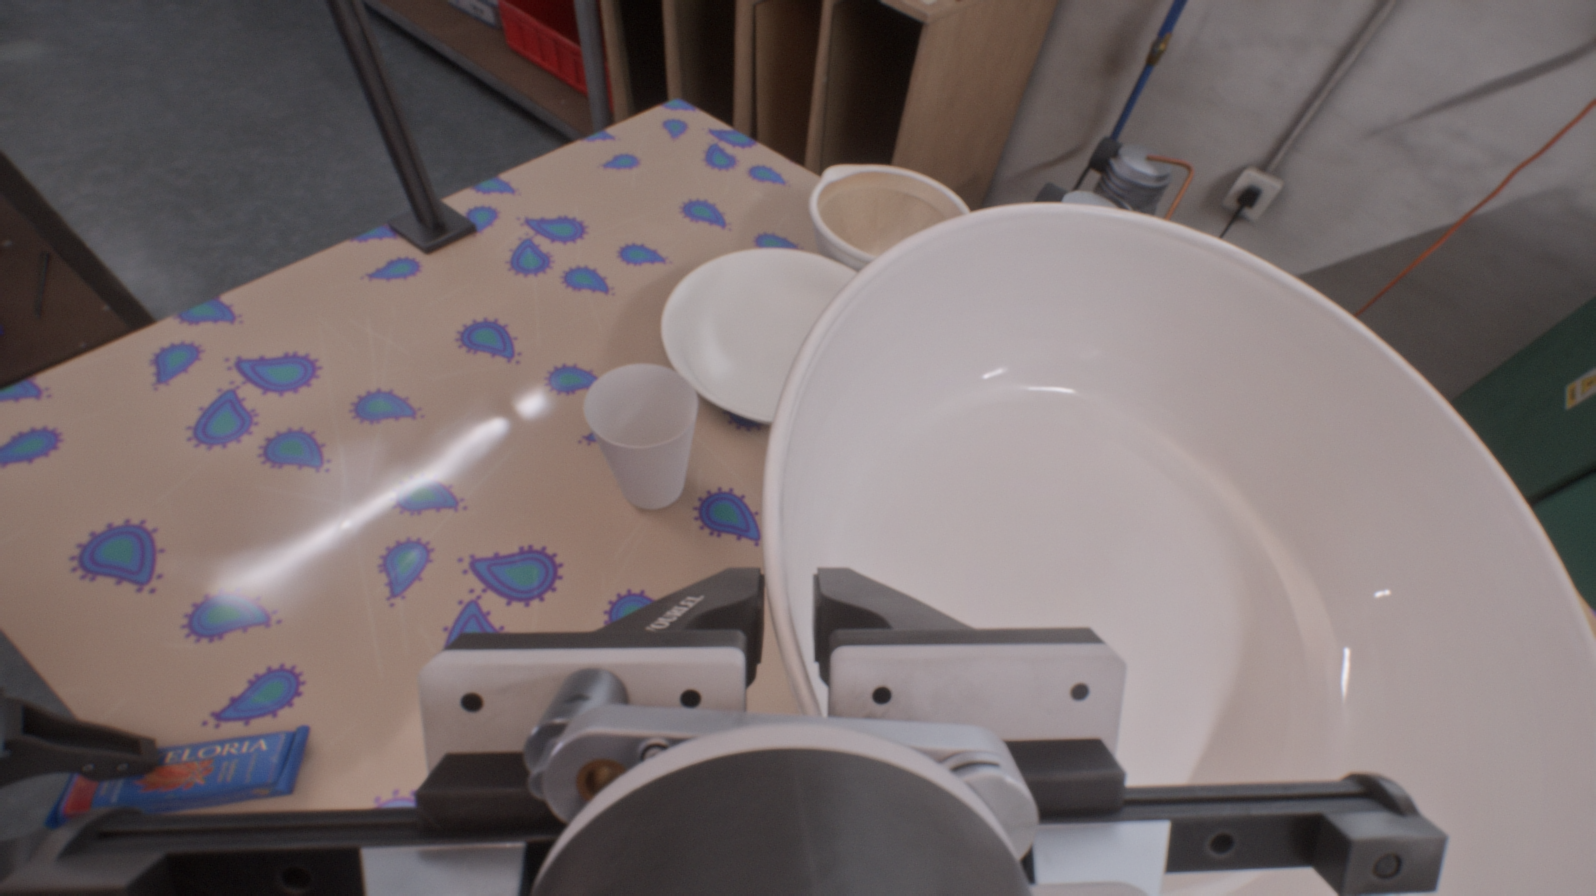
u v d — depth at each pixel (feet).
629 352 2.136
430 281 2.175
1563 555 3.219
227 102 6.496
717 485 1.901
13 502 1.562
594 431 1.514
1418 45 4.060
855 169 2.465
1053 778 0.292
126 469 1.651
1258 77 4.623
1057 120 5.614
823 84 4.542
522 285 2.231
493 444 1.860
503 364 2.027
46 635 1.416
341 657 1.483
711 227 2.571
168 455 1.689
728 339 2.161
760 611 0.487
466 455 1.826
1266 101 4.675
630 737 0.237
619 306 2.247
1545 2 3.665
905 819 0.190
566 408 1.971
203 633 1.466
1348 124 4.479
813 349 0.601
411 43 7.639
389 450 1.798
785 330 2.242
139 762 1.211
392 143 2.017
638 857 0.177
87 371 1.789
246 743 1.301
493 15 7.103
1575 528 3.121
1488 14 3.816
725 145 2.915
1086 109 5.424
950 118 4.748
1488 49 3.895
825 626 0.482
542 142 6.947
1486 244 4.412
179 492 1.639
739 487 1.909
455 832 0.273
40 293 4.319
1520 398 3.821
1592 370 3.393
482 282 2.210
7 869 1.167
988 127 5.412
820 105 4.655
